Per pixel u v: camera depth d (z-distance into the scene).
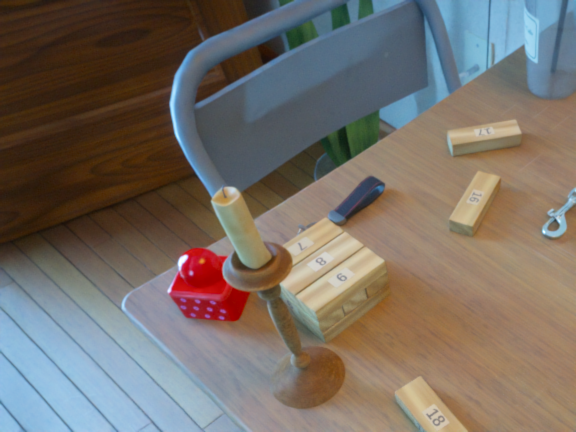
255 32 0.679
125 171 1.617
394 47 0.823
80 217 1.642
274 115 0.758
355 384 0.466
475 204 0.560
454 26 1.199
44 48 1.373
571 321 0.497
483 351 0.481
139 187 1.665
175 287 0.484
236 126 0.723
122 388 1.334
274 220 0.575
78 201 1.603
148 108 1.547
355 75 0.813
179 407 1.303
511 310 0.505
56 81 1.422
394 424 0.445
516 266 0.534
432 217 0.573
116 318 1.446
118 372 1.358
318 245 0.493
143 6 1.422
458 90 0.689
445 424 0.427
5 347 1.404
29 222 1.574
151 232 1.609
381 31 0.796
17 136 1.444
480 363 0.475
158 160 1.645
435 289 0.521
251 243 0.336
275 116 0.760
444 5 1.186
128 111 1.526
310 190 0.599
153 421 1.286
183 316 0.509
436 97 1.365
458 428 0.425
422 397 0.441
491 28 1.137
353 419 0.448
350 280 0.470
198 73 0.656
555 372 0.468
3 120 1.418
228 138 0.723
